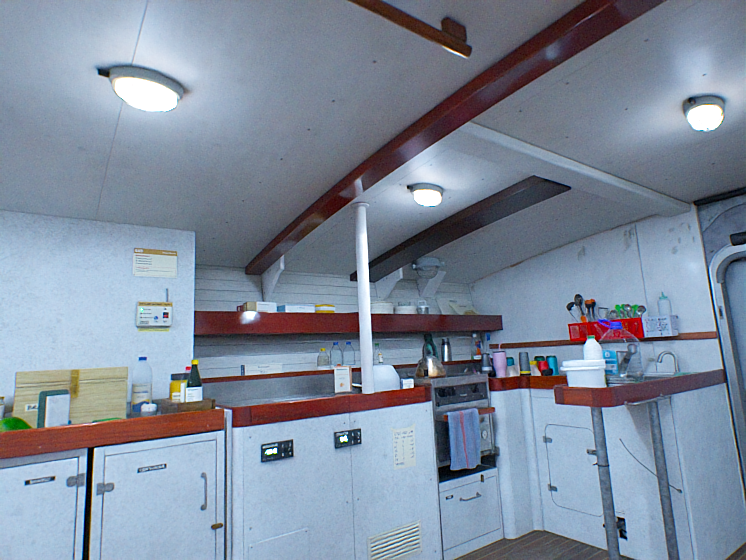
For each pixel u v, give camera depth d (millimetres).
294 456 1999
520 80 1398
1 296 1973
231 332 2649
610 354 2284
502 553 2563
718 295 2771
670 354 2848
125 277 2268
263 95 1470
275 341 3085
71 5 1074
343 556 2058
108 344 2179
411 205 2519
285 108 1550
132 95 1301
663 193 2690
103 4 1078
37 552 1471
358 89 1479
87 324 2142
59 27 1134
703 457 2399
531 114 1707
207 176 1965
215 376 2778
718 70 1493
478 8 1169
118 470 1619
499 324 4061
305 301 3332
